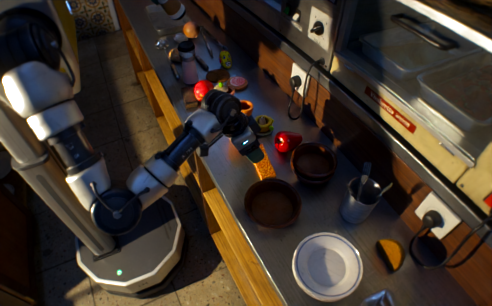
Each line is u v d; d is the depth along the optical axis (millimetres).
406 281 618
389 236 692
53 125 482
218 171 815
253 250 680
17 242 1312
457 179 549
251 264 1032
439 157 570
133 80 2604
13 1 473
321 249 650
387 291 587
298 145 802
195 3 1565
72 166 523
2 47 429
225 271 1514
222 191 773
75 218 1031
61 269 1478
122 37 3152
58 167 881
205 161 837
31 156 791
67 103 500
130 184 575
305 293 604
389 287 610
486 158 479
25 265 1302
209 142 648
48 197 905
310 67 800
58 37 551
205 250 1588
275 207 737
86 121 2244
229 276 1497
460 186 545
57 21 533
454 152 525
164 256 1294
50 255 1526
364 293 603
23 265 1284
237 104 648
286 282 620
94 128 2193
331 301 576
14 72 437
